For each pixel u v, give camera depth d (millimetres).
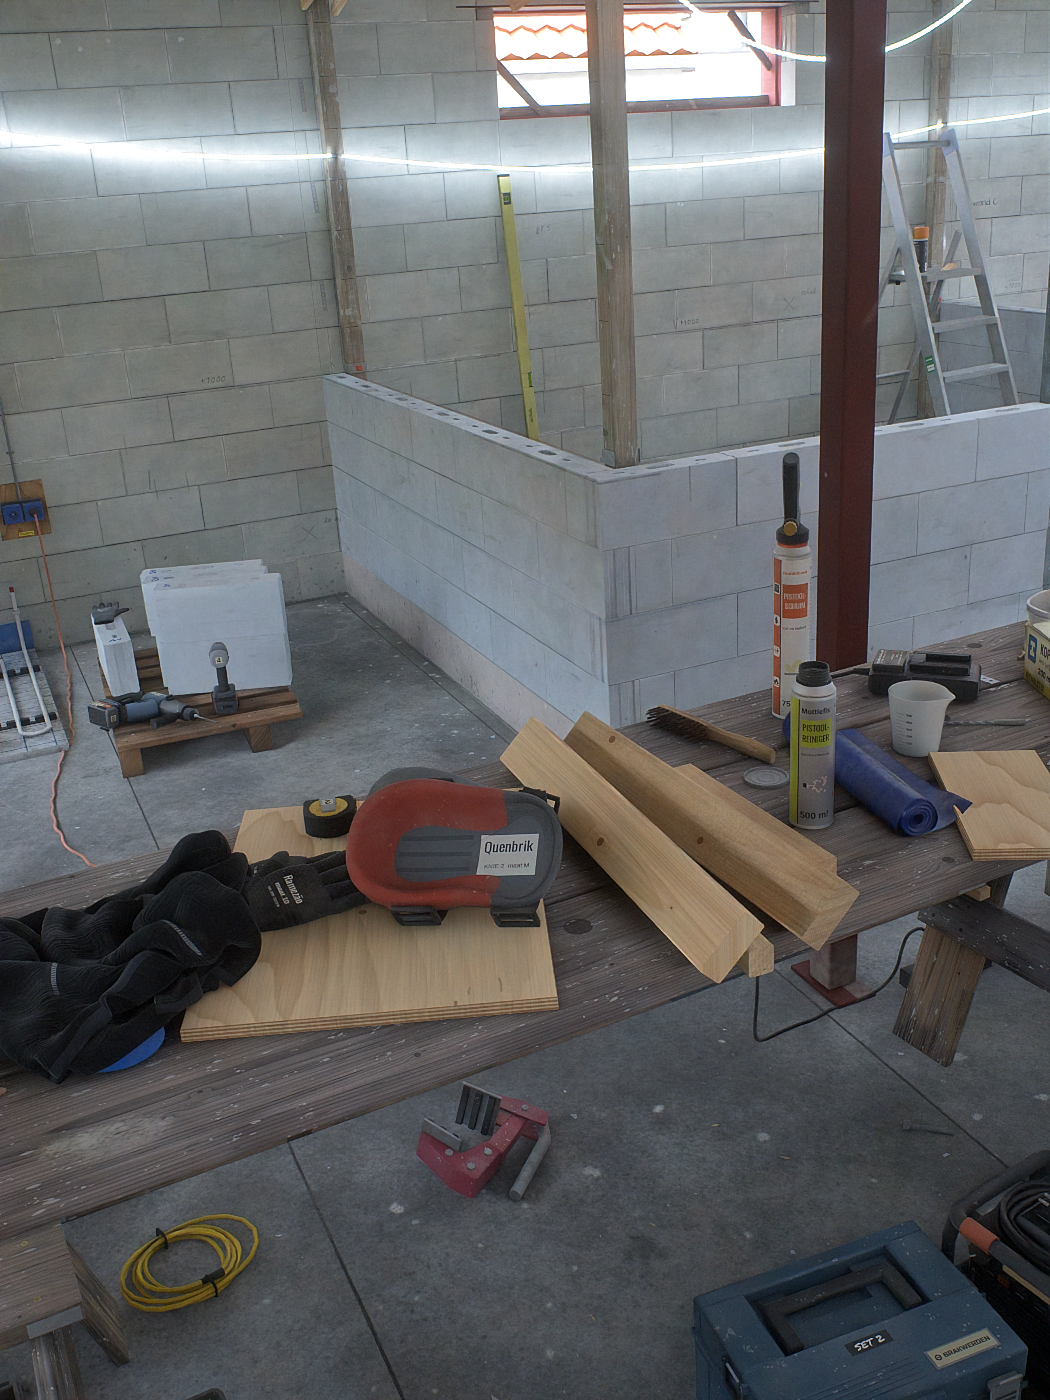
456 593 4908
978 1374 1896
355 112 5642
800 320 6860
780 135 6486
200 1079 1499
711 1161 2621
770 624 4055
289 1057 1527
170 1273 2433
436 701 4976
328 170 5602
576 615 3981
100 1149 1398
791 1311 2020
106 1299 2329
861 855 1878
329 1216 2545
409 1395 2158
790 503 2145
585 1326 2266
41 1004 1559
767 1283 2060
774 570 2264
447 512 4818
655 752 2244
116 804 4314
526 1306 2314
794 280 6772
